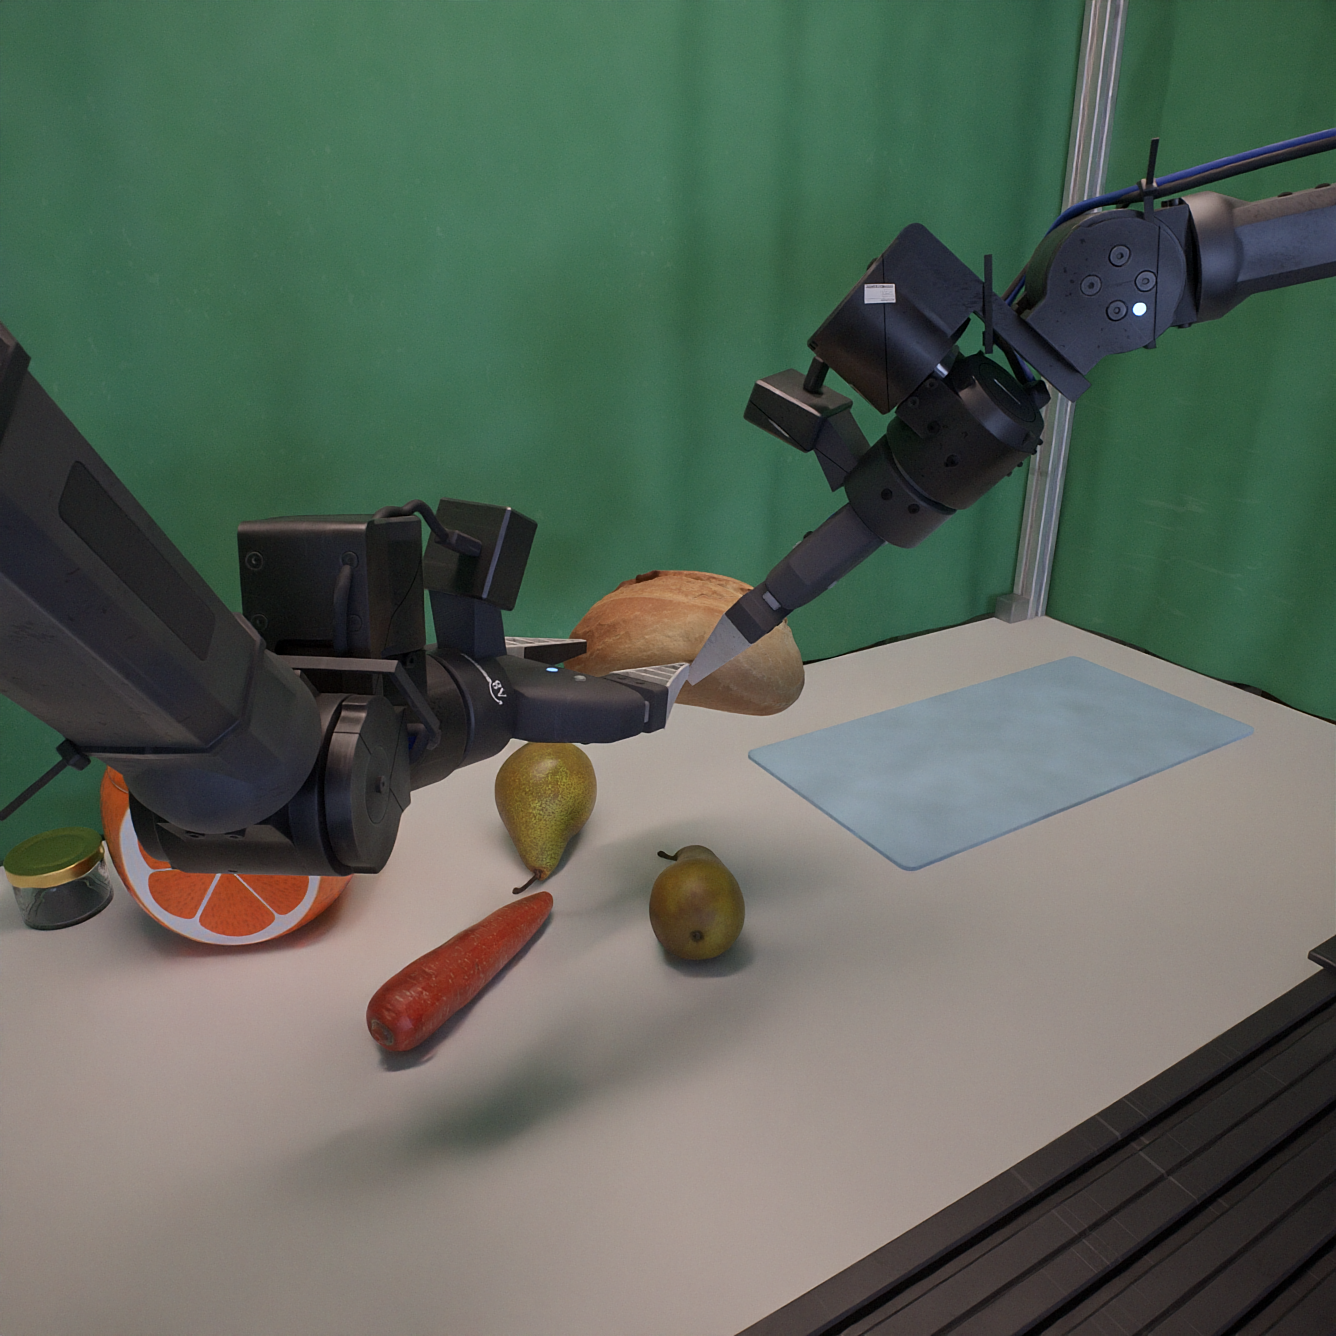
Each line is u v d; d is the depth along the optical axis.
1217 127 0.909
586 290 0.815
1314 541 0.916
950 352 0.468
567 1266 0.435
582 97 0.761
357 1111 0.516
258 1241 0.446
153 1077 0.537
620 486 0.894
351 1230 0.452
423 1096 0.526
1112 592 1.120
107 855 0.739
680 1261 0.437
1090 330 0.421
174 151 0.639
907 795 0.803
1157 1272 0.386
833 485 0.521
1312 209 0.396
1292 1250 0.392
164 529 0.715
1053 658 1.075
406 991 0.542
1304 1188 0.419
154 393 0.680
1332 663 0.916
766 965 0.621
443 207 0.740
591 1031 0.570
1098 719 0.927
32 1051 0.554
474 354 0.789
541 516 0.861
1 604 0.180
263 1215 0.459
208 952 0.635
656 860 0.729
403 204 0.727
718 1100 0.522
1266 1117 0.454
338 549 0.344
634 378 0.864
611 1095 0.526
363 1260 0.438
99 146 0.618
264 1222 0.456
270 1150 0.493
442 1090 0.530
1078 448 1.115
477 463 0.822
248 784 0.268
